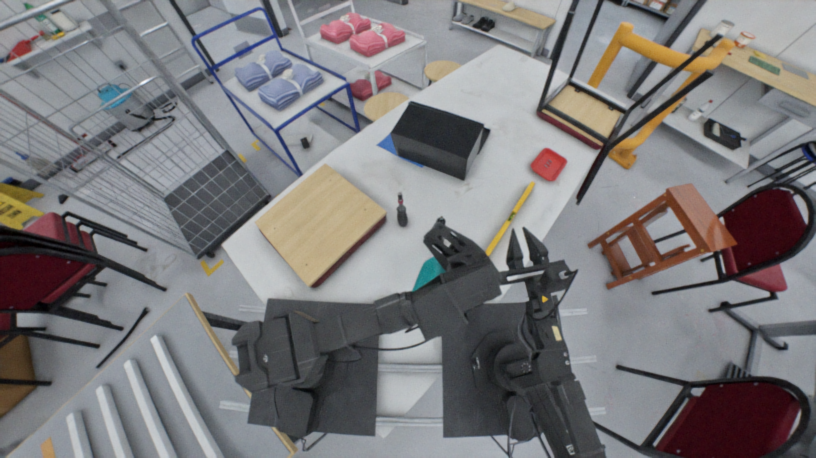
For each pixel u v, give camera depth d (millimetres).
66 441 732
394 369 698
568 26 783
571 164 1051
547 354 418
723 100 1974
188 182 1854
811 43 1405
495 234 904
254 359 311
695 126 2056
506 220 883
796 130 1733
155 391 827
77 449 697
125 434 755
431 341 751
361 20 1840
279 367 316
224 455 745
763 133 1872
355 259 868
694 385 935
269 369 312
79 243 1217
